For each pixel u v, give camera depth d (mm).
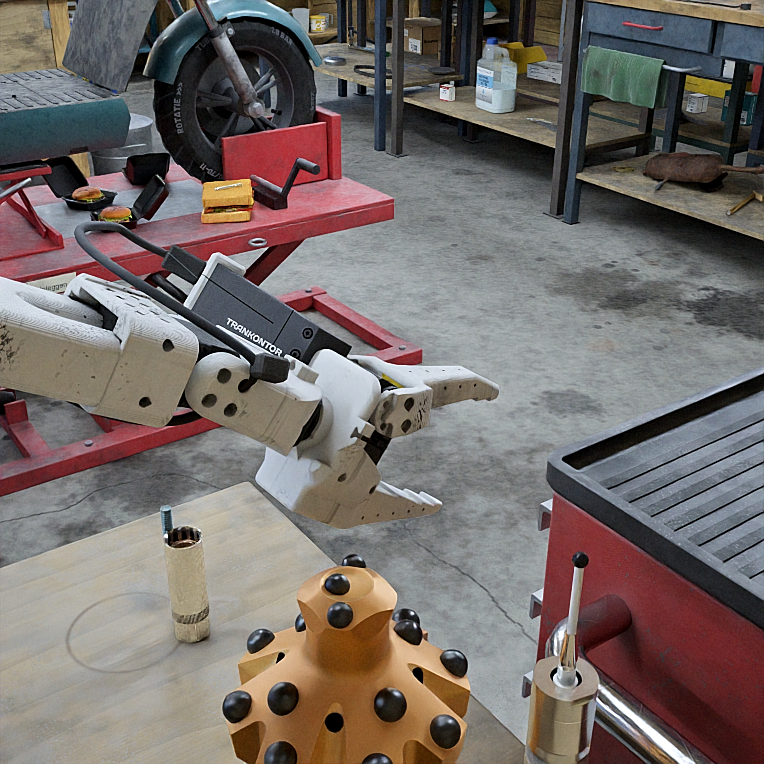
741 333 3001
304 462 412
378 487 453
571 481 563
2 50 3518
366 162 4632
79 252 2157
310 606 375
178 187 2575
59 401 2611
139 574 606
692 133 4053
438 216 3951
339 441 404
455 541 2089
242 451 2398
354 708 376
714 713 523
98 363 319
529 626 1860
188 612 543
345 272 3420
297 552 626
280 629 564
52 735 496
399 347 2785
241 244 2304
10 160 2054
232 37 2360
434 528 2128
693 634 520
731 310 3152
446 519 2157
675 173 3571
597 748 616
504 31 7831
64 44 3631
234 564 615
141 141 3996
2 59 3530
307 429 407
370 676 383
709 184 3604
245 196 2310
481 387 465
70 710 510
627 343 2936
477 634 1841
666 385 2705
